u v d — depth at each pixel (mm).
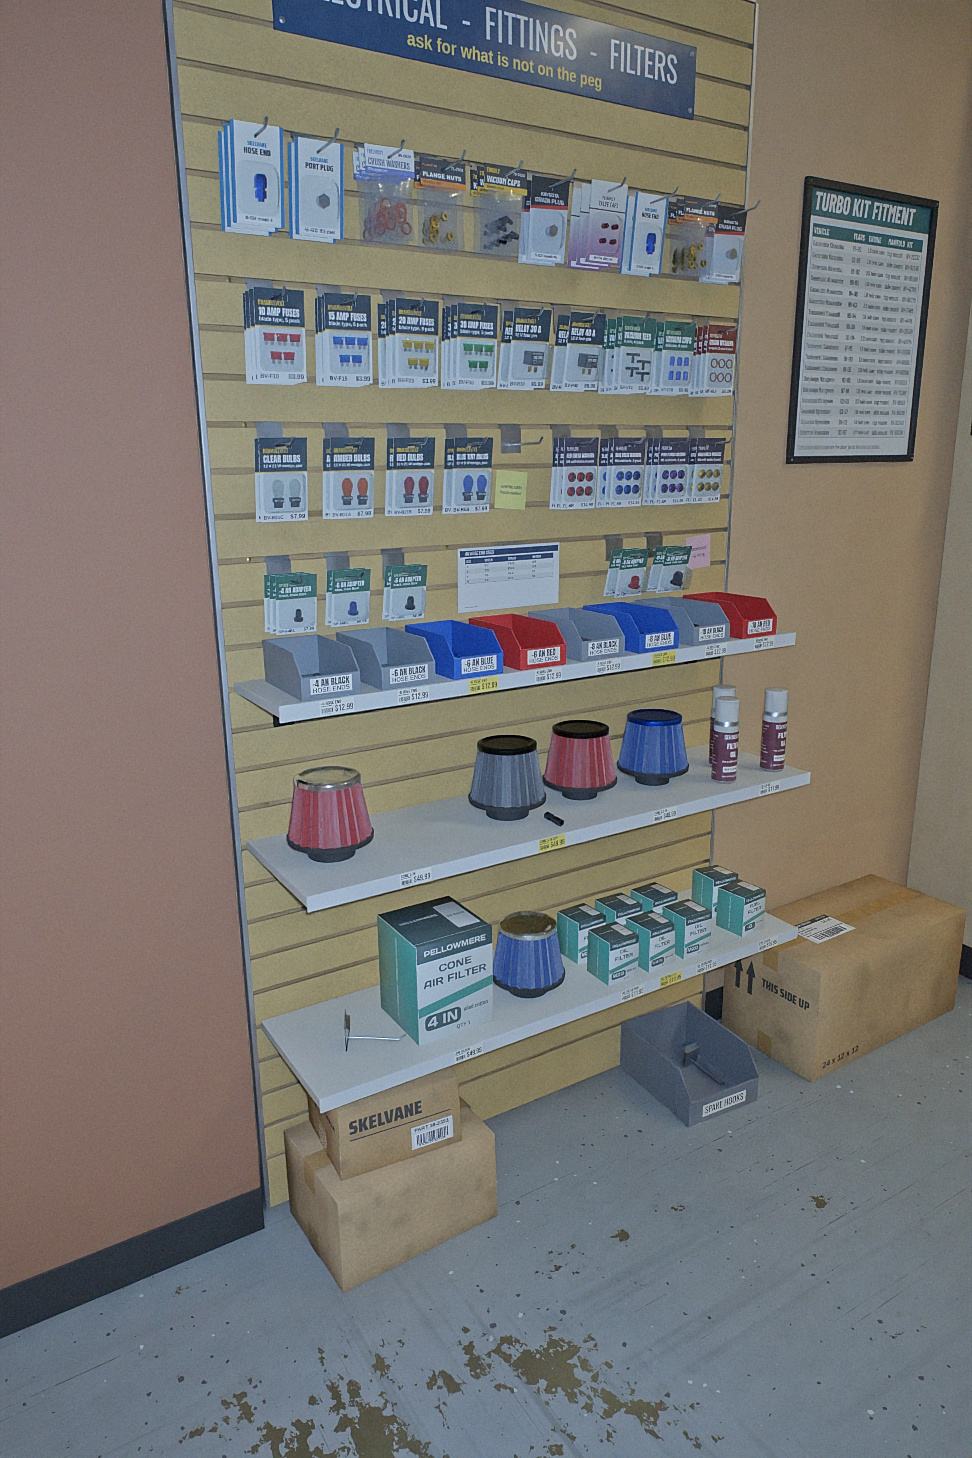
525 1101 2381
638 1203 2057
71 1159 1753
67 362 1474
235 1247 1956
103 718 1615
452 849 1791
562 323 1913
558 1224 2003
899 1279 1858
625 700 2267
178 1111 1843
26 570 1506
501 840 1830
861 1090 2413
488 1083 2305
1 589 1494
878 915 2654
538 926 2004
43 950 1646
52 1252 1773
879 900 2743
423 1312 1801
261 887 1888
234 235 1605
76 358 1479
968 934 2903
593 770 1993
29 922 1624
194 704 1689
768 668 2522
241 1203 1961
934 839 2953
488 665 1785
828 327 2364
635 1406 1616
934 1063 2516
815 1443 1551
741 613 2237
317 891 1623
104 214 1456
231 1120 1907
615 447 2012
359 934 2028
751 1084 2357
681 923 2147
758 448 2337
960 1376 1661
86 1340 1753
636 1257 1918
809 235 2256
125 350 1511
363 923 2027
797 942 2512
